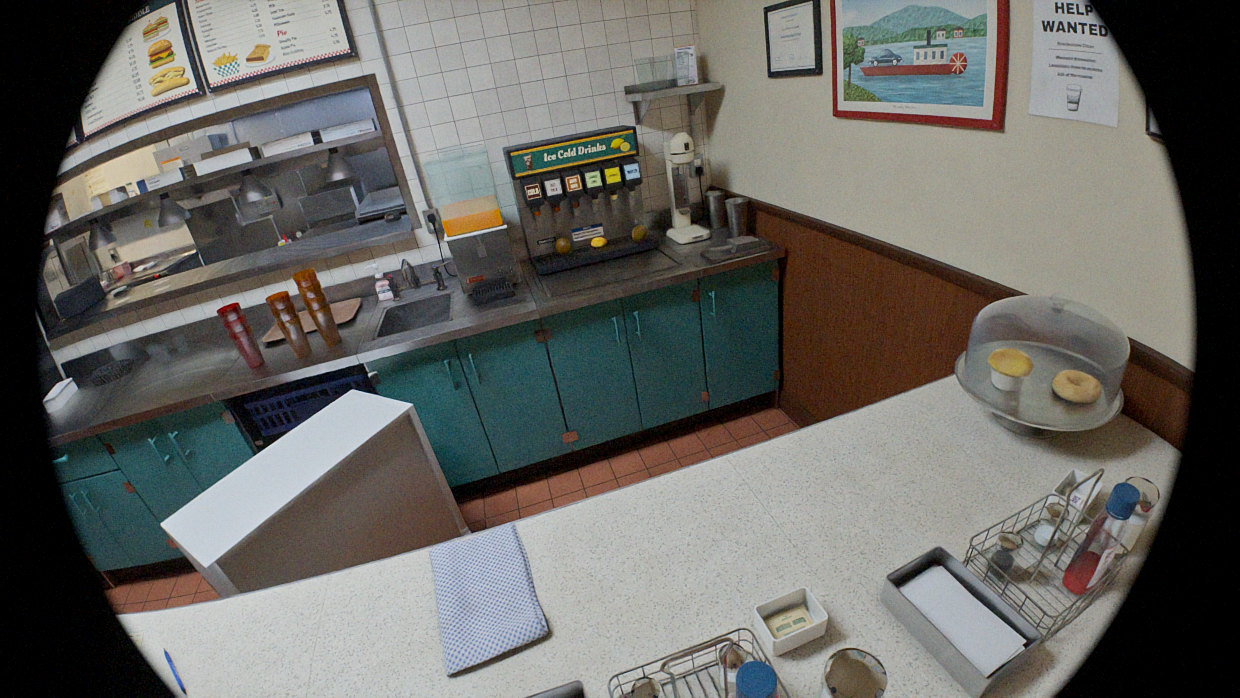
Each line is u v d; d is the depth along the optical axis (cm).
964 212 123.4
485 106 220.2
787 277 218.0
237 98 190.1
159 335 214.3
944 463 91.4
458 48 207.3
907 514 82.9
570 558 86.5
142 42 164.9
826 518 85.5
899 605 65.4
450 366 194.3
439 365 192.9
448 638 73.6
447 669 69.5
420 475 176.8
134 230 443.2
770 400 258.7
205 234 467.2
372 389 197.0
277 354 190.1
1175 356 78.3
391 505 166.1
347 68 198.3
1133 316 87.0
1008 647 56.2
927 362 150.8
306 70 193.9
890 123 138.9
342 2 185.9
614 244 240.4
